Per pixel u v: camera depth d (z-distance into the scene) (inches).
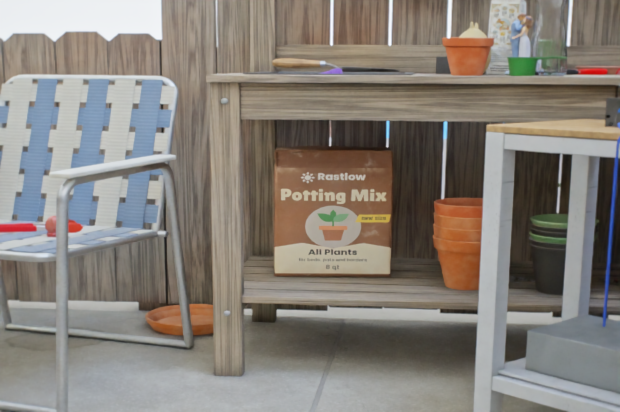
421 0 105.96
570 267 85.73
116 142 98.10
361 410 84.35
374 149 98.04
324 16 107.52
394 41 107.21
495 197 76.20
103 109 98.98
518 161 108.69
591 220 84.73
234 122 87.94
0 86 113.06
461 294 92.92
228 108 87.72
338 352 101.13
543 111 85.05
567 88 84.42
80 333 105.92
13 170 101.59
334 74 88.27
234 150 88.50
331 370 95.23
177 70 110.52
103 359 98.41
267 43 105.67
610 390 74.54
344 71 103.56
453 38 86.82
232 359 92.91
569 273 85.89
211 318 113.23
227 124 88.05
